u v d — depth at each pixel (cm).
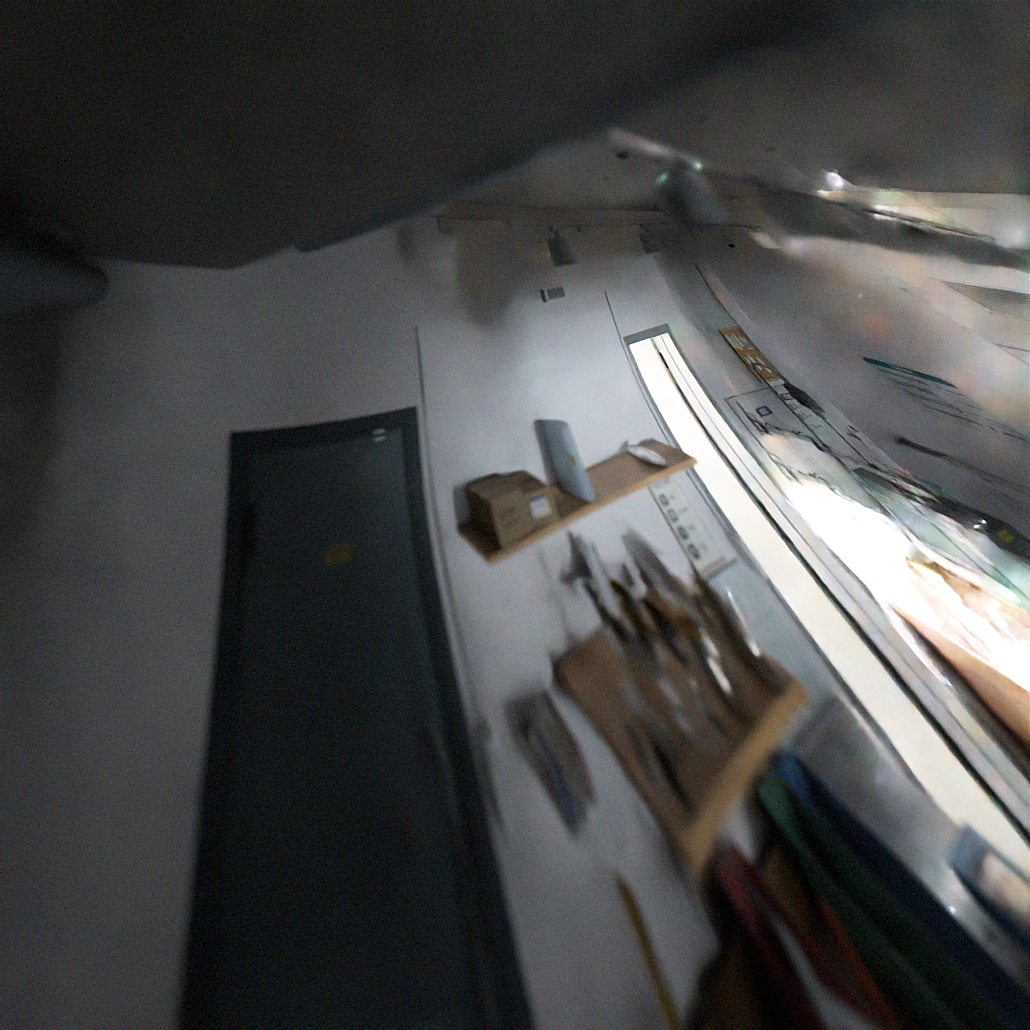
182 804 84.7
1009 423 254.8
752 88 119.4
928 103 128.6
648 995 104.0
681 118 144.2
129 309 145.6
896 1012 117.2
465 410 166.6
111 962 78.1
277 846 87.4
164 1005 78.8
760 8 18.6
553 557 138.7
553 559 138.3
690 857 102.2
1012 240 257.0
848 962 119.9
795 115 141.7
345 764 94.9
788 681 135.2
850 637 197.0
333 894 88.5
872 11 33.5
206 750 87.5
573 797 105.6
